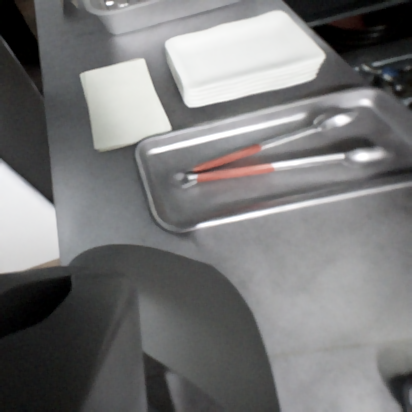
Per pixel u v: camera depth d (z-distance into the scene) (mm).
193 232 373
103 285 106
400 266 317
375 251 328
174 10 575
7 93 940
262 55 450
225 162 404
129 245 330
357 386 278
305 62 412
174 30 590
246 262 344
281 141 406
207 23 582
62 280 122
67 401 56
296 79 446
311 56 420
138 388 90
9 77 1049
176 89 506
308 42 432
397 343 288
